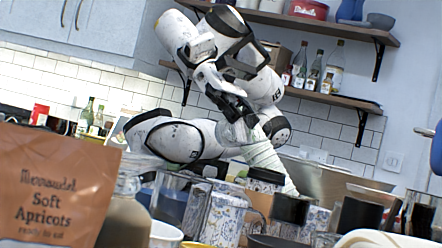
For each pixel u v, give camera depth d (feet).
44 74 14.967
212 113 13.414
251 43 6.686
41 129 13.960
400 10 12.323
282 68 12.671
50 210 2.106
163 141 6.717
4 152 2.073
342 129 12.444
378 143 12.183
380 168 12.156
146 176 6.806
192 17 13.832
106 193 2.231
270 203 5.786
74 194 2.161
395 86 12.213
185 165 12.580
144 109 13.975
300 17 12.217
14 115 15.101
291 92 12.135
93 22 13.252
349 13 12.068
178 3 13.707
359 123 12.175
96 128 14.037
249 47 6.708
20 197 2.071
